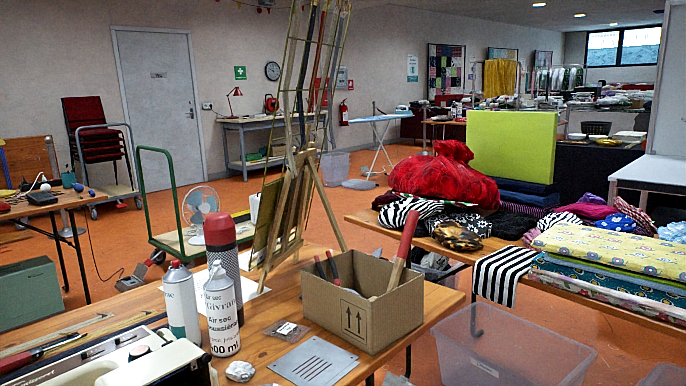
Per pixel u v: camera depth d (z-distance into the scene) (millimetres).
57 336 1089
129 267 3413
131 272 3318
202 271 1443
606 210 1543
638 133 3742
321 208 4820
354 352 981
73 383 774
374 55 8743
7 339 1086
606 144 3538
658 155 3038
